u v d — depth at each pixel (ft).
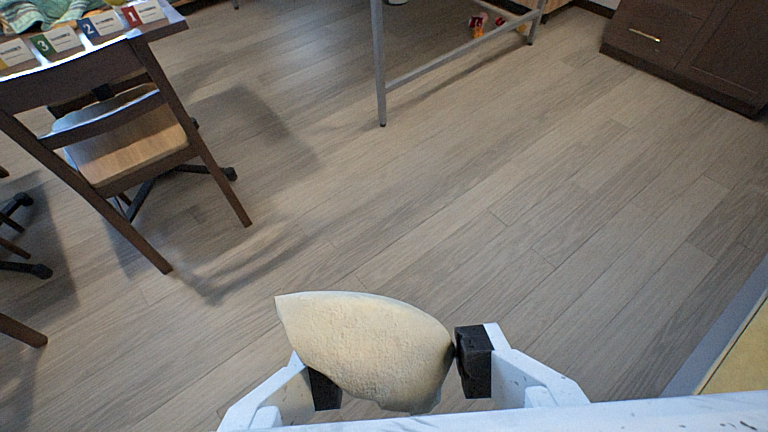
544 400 0.292
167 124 4.023
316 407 0.382
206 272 4.601
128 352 4.037
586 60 7.067
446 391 3.691
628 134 5.810
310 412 0.374
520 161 5.541
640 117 6.036
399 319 0.342
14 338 3.865
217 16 8.697
